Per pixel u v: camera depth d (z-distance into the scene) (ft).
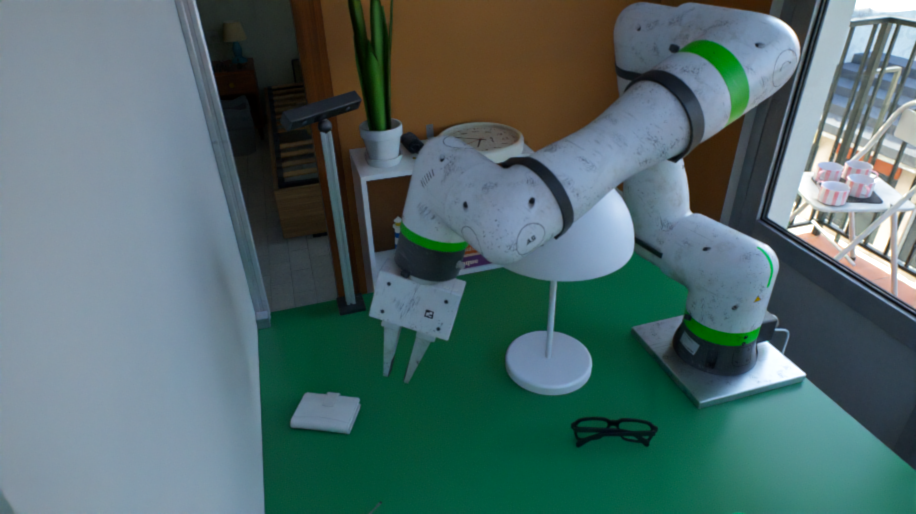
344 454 3.378
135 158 1.798
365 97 5.827
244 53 14.837
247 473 2.768
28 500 0.859
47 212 1.100
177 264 2.096
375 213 6.969
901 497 3.071
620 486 3.155
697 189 6.683
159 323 1.718
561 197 2.342
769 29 2.617
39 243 1.043
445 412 3.624
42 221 1.071
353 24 5.416
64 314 1.090
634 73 3.212
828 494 3.092
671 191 3.665
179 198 2.356
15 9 1.137
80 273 1.200
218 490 2.093
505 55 6.531
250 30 14.623
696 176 6.661
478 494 3.134
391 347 3.147
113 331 1.327
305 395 3.688
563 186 2.351
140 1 2.340
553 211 2.347
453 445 3.410
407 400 3.717
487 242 2.314
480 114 6.790
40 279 1.021
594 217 3.062
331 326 4.366
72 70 1.388
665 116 2.485
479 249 2.385
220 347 2.656
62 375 1.036
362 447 3.416
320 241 10.480
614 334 4.205
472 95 6.650
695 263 3.601
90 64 1.534
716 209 6.436
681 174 3.660
